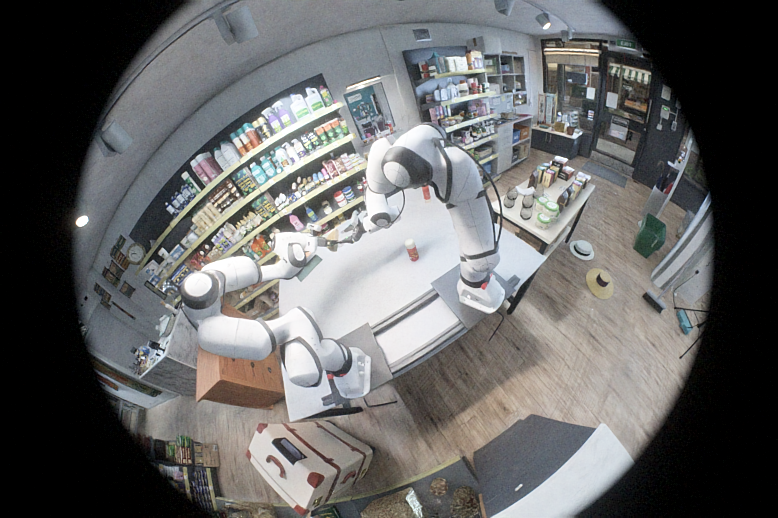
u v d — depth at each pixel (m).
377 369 0.655
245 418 1.169
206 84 0.677
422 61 1.388
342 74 1.362
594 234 1.394
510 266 0.819
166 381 0.994
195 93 0.664
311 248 0.744
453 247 1.025
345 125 1.383
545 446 0.348
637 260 0.961
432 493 0.508
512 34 1.502
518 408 0.823
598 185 1.794
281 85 1.184
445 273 0.873
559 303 1.176
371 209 0.736
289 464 0.435
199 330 0.276
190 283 0.279
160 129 0.634
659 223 0.770
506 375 1.012
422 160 0.343
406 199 1.533
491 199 2.342
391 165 0.353
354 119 1.697
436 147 0.377
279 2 0.365
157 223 1.064
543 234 0.898
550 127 2.575
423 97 1.751
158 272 1.052
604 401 0.536
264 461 0.437
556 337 1.023
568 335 0.985
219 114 1.038
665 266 0.593
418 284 0.934
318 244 0.815
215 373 0.796
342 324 0.902
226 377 0.839
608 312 0.903
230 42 0.336
